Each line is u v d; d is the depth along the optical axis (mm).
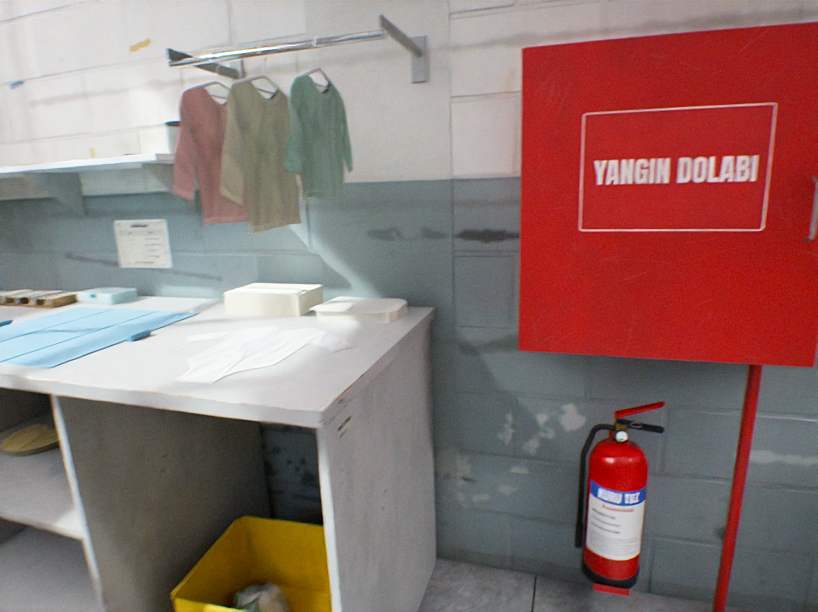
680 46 947
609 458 1246
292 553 1504
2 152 1813
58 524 1141
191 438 1400
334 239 1490
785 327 1004
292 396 847
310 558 1492
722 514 1341
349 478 931
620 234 1058
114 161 1385
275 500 1798
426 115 1329
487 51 1251
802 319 991
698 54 941
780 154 939
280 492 1785
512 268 1358
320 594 1505
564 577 1528
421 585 1462
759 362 1033
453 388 1487
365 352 1061
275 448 1743
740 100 938
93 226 1760
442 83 1298
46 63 1661
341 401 850
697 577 1401
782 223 964
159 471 1288
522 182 1093
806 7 1039
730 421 1280
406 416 1258
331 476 857
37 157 1766
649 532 1414
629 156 1018
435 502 1597
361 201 1438
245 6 1409
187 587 1260
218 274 1646
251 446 1677
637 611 1400
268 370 974
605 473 1245
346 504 922
